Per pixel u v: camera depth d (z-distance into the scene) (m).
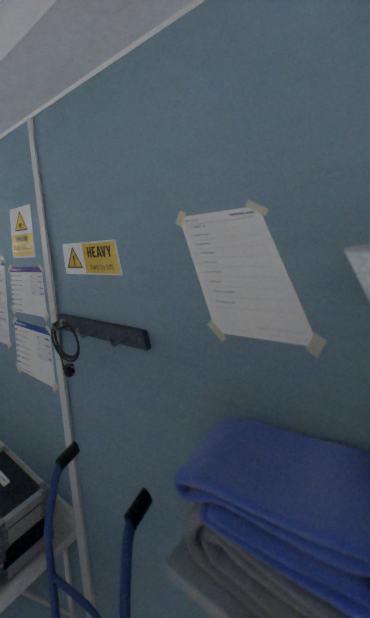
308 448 0.537
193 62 0.898
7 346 1.494
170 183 0.905
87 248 1.142
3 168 1.783
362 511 0.404
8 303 1.540
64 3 0.873
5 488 1.037
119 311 0.990
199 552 0.506
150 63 1.025
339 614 0.373
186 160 0.874
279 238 0.674
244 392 0.688
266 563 0.423
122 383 0.945
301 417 0.606
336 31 0.643
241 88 0.780
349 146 0.603
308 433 0.595
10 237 1.612
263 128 0.728
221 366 0.732
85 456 1.022
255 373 0.676
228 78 0.810
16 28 1.040
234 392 0.703
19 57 1.104
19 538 0.918
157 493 0.813
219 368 0.735
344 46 0.629
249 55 0.776
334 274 0.595
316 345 0.601
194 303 0.803
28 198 1.522
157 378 0.856
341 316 0.580
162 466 0.812
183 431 0.782
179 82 0.927
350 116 0.608
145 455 0.854
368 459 0.484
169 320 0.851
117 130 1.104
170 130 0.929
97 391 1.018
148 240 0.939
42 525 0.966
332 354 0.583
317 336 0.602
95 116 1.208
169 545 0.772
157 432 0.836
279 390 0.639
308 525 0.404
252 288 0.702
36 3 0.949
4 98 1.404
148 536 0.817
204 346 0.768
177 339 0.826
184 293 0.827
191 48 0.910
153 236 0.927
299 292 0.634
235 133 0.777
